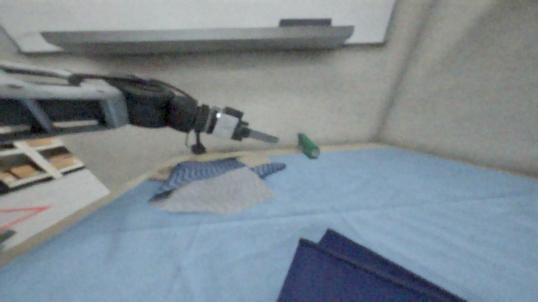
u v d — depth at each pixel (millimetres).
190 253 118
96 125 156
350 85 378
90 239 137
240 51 319
